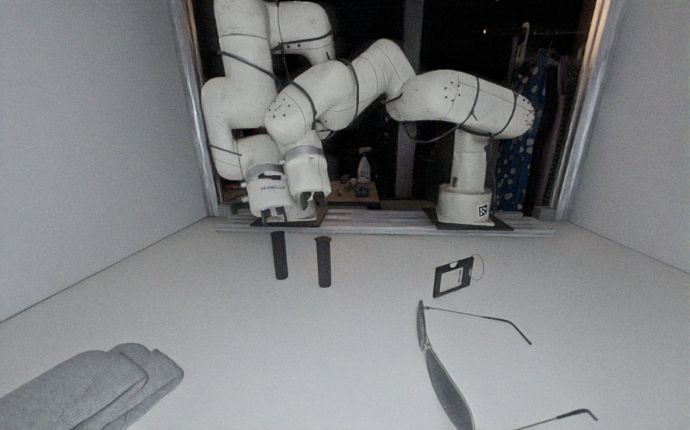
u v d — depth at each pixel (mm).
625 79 560
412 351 292
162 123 609
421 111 446
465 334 316
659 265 475
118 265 492
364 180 1760
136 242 545
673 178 470
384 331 322
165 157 620
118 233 505
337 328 327
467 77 418
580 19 8935
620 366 271
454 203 625
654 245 500
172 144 641
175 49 647
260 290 409
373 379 259
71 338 315
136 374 233
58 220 406
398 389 248
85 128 443
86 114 445
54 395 222
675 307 361
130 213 530
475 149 589
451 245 567
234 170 447
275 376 263
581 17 8895
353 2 7850
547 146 1172
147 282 434
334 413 228
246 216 716
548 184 1420
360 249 551
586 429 214
